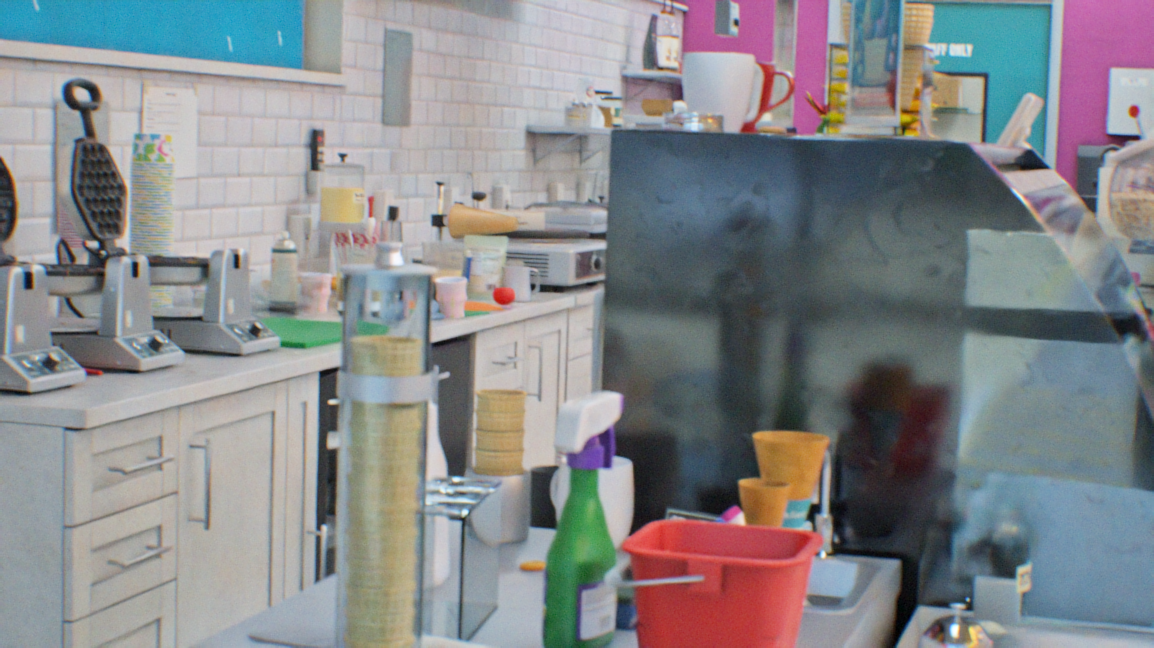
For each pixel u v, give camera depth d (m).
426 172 6.575
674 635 1.655
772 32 9.792
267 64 5.627
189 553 3.505
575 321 5.774
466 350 4.890
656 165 2.304
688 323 2.307
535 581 2.068
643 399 2.329
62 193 3.941
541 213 5.951
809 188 2.257
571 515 1.780
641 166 2.309
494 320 4.995
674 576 1.644
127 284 3.596
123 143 4.639
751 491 1.790
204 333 3.887
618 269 2.325
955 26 9.585
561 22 7.931
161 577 3.409
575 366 5.801
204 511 3.567
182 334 3.901
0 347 3.250
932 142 2.217
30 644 3.154
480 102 7.047
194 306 4.422
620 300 2.328
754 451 2.297
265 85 5.355
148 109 4.733
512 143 7.419
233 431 3.663
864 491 2.265
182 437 3.455
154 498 3.368
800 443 1.890
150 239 4.254
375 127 6.119
